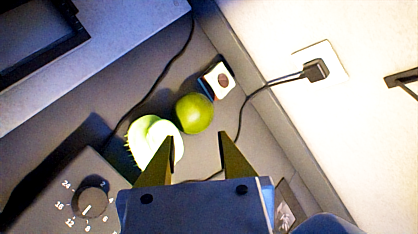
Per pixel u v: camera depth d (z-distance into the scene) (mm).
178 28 717
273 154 827
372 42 613
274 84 742
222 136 279
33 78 489
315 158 837
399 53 600
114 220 482
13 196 463
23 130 489
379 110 682
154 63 660
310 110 764
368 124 712
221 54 775
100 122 567
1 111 454
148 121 587
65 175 452
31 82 486
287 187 825
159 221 167
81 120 547
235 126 765
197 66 729
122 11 609
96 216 448
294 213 822
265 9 679
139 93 626
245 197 181
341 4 602
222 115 746
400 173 741
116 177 497
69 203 448
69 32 522
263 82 765
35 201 424
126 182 506
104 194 461
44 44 494
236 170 232
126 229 162
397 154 718
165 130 561
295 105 776
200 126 626
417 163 706
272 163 818
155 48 669
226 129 745
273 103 782
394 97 651
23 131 489
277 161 831
